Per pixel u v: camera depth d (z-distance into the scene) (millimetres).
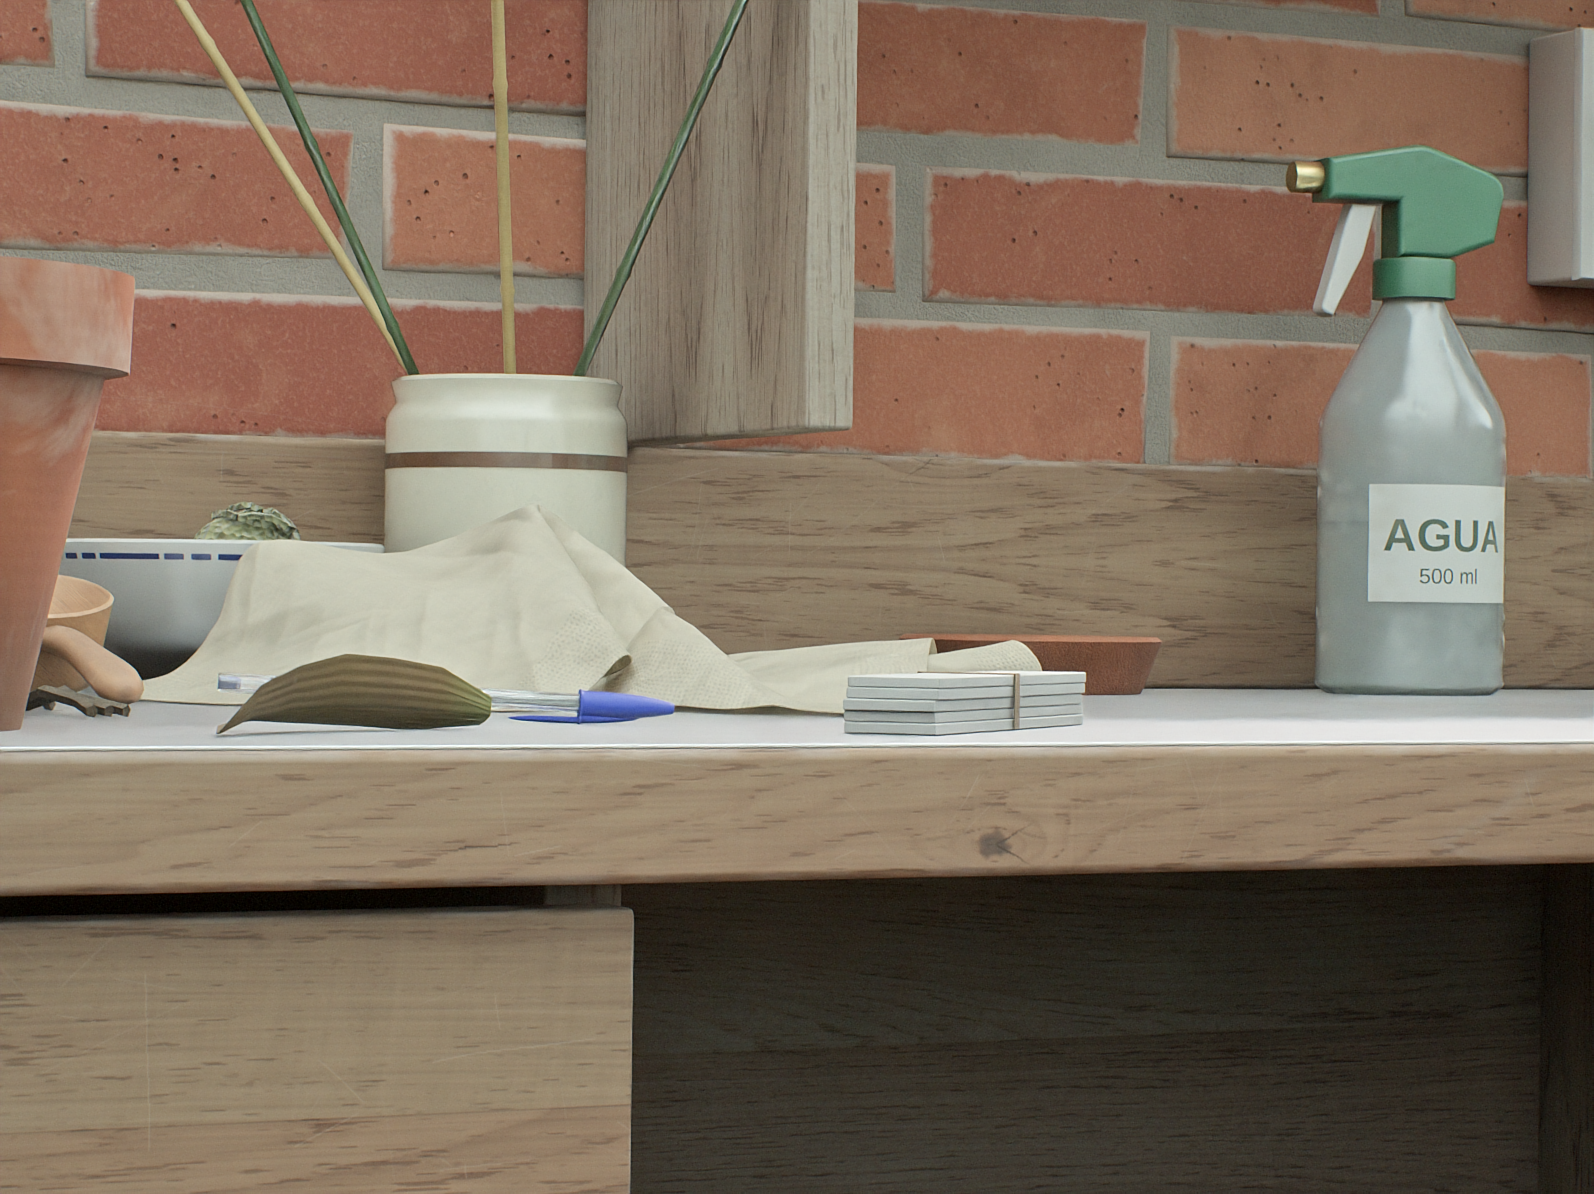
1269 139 1748
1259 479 1722
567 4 1601
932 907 1647
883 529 1641
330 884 926
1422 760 1061
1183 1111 1702
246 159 1542
